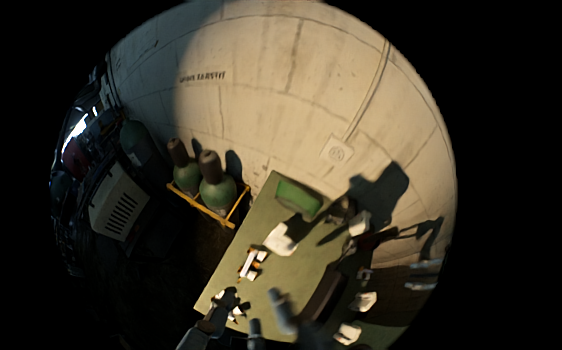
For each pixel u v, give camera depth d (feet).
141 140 1.541
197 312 2.517
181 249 3.613
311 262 1.064
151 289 2.527
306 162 1.318
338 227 1.274
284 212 1.325
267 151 1.476
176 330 1.805
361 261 1.038
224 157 1.986
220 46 0.501
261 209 1.321
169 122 1.778
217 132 1.565
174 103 1.323
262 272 1.003
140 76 0.785
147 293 2.365
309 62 0.464
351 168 1.028
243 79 0.807
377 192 0.985
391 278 1.337
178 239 3.771
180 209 3.917
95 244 2.241
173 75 0.855
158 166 2.290
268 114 1.053
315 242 1.175
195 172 2.010
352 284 0.891
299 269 1.028
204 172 1.448
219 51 0.556
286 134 1.156
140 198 2.006
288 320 0.173
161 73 0.806
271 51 0.486
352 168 1.020
